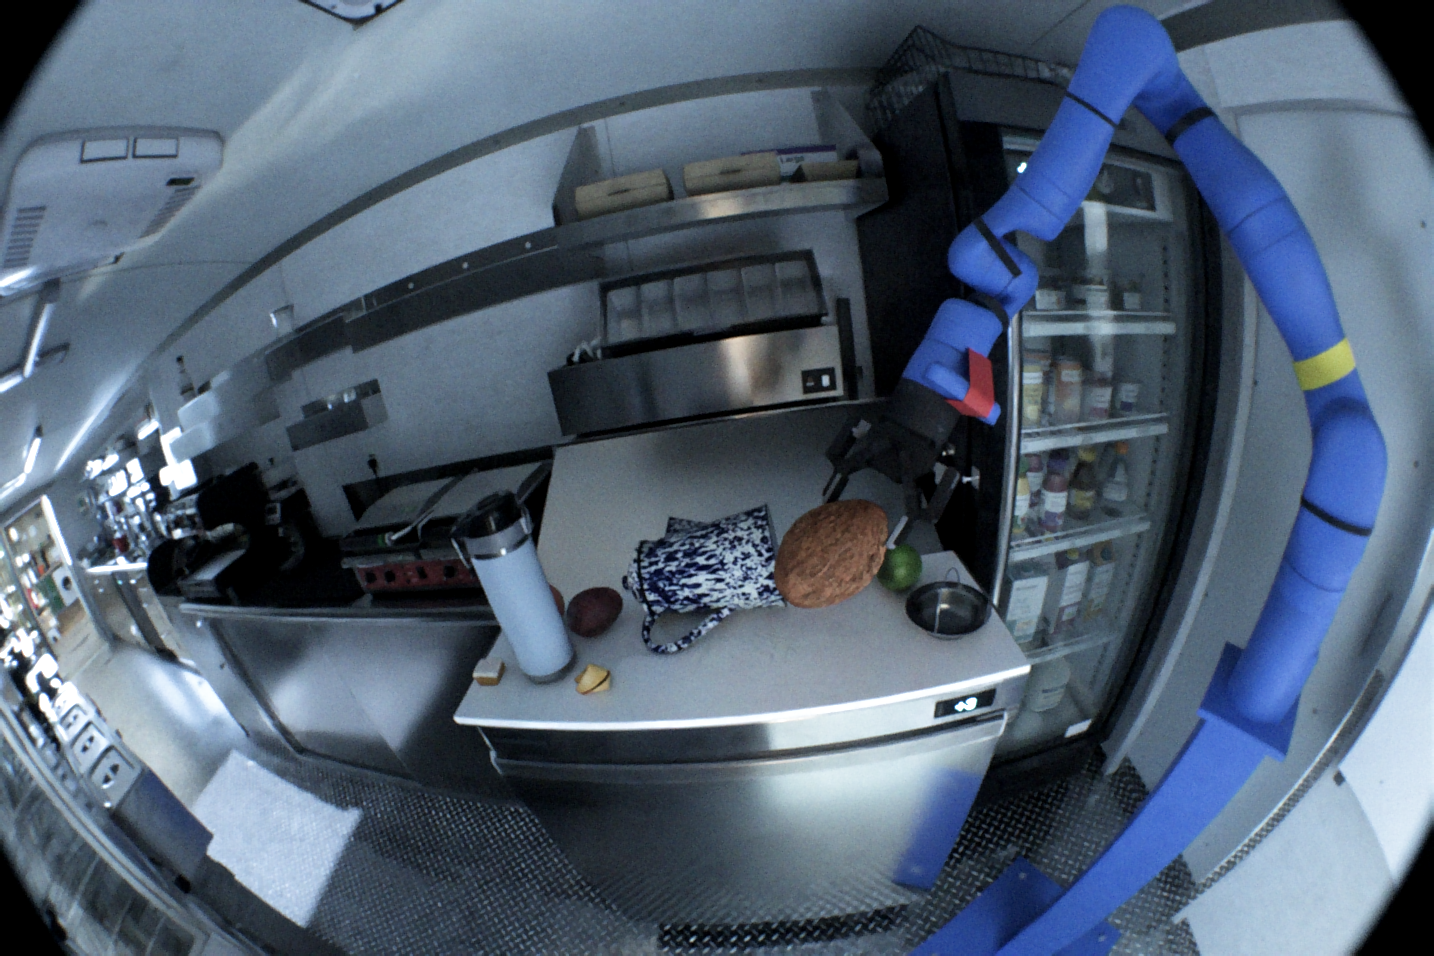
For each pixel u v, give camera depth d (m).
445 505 1.039
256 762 1.436
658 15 0.648
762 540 0.615
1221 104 0.340
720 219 1.028
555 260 1.053
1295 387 0.439
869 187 0.748
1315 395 0.197
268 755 1.495
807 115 0.977
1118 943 0.538
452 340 1.237
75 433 1.307
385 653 1.127
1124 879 0.387
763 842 0.660
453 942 0.873
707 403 1.001
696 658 0.616
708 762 0.614
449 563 1.018
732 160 0.774
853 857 0.688
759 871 0.712
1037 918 0.585
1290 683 0.210
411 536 1.021
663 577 0.643
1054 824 0.970
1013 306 0.425
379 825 1.254
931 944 0.771
